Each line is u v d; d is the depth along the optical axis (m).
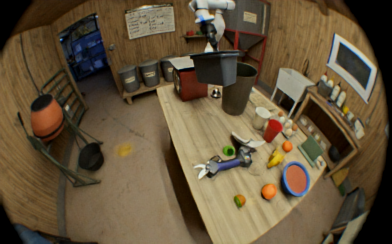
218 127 0.722
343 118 0.667
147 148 1.641
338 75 0.745
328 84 0.898
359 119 0.462
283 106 2.173
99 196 1.139
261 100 0.869
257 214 0.380
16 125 0.393
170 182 1.313
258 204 0.410
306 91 1.283
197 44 2.332
